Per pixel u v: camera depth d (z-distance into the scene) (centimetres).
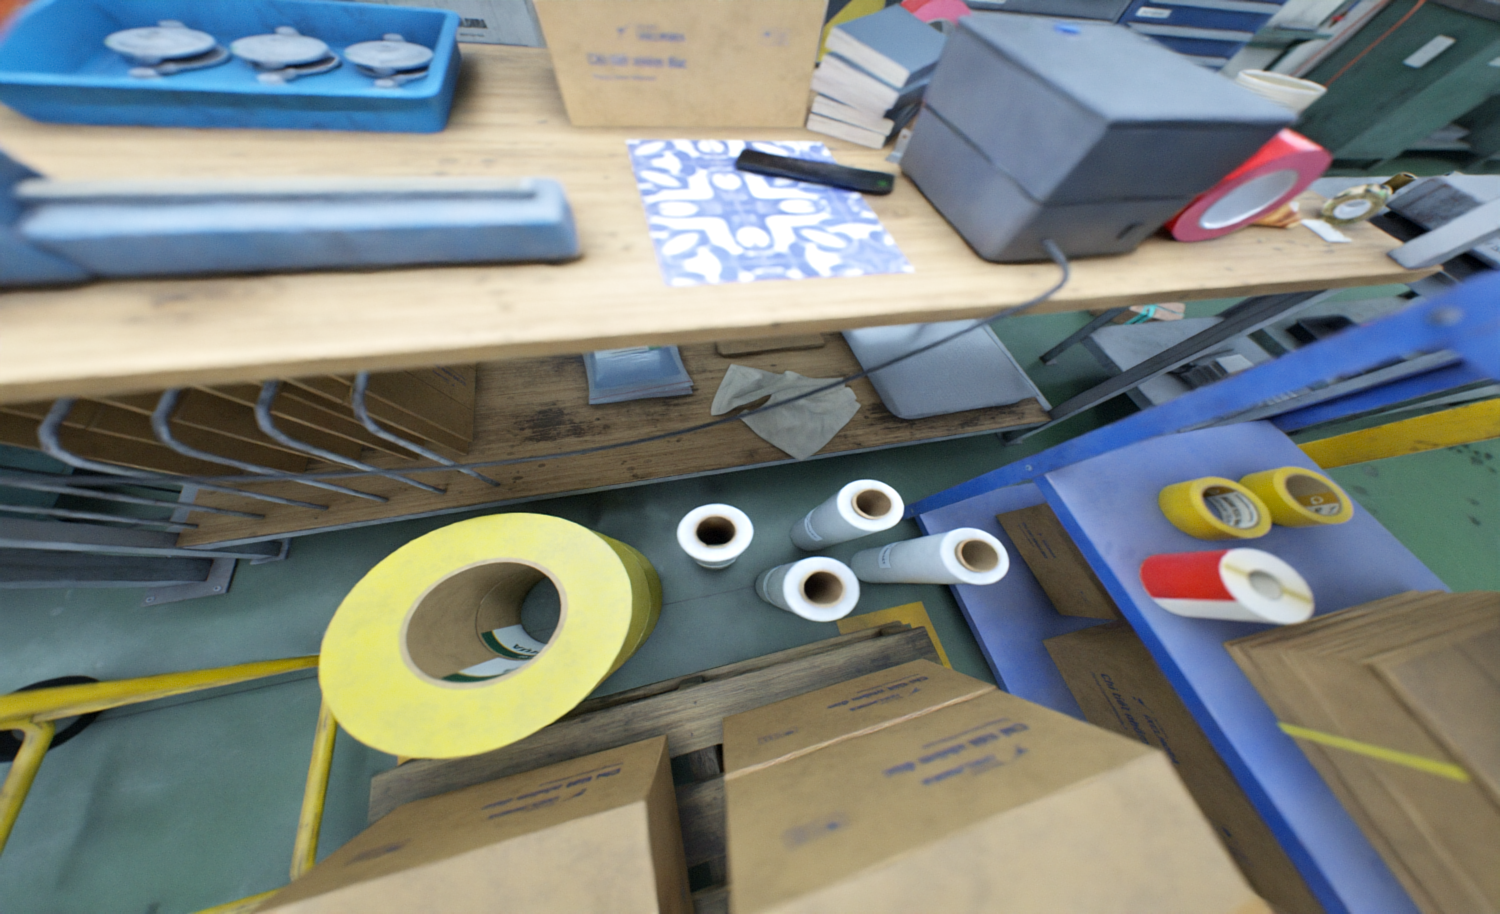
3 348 28.7
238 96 41.8
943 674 71.3
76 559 71.9
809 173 49.0
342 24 54.6
